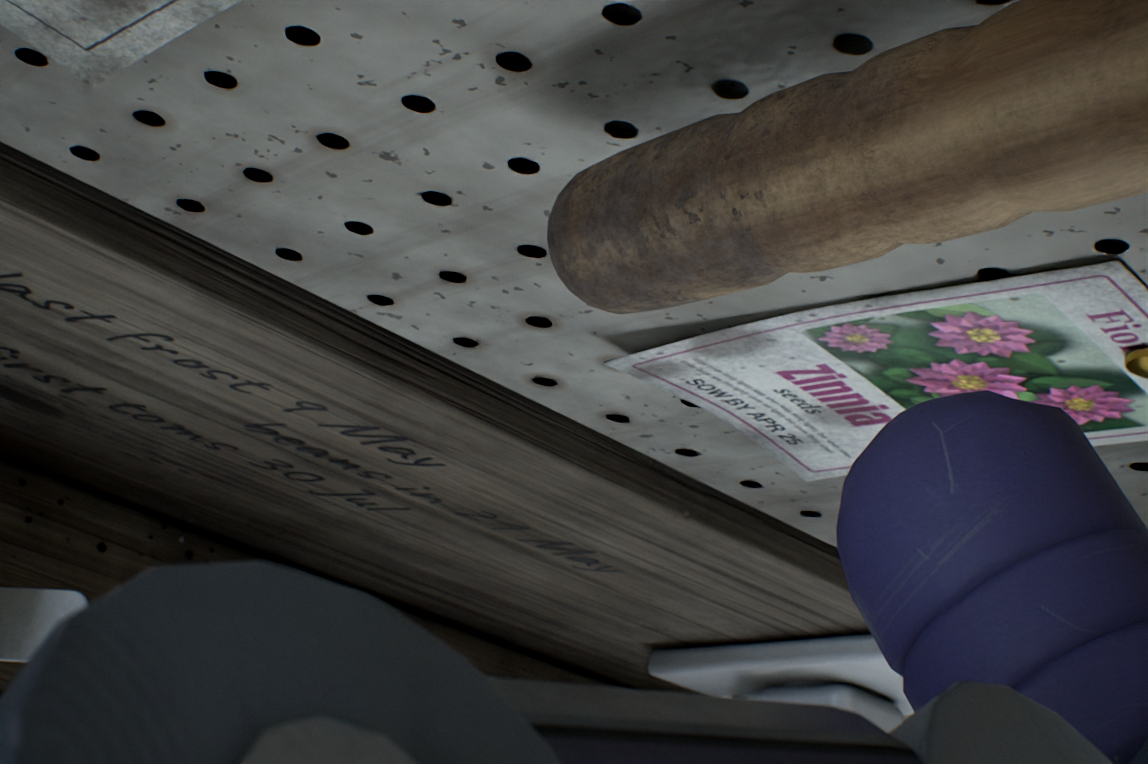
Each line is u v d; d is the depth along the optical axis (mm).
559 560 519
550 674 639
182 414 448
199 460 484
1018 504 108
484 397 424
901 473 112
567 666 655
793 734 70
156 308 382
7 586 501
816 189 243
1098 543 106
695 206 259
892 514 111
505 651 626
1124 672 101
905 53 235
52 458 507
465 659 58
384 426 431
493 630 619
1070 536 107
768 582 505
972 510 108
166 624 51
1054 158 218
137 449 484
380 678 55
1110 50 208
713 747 65
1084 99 212
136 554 532
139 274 366
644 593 538
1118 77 208
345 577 582
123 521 531
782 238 251
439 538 518
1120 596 104
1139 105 207
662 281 271
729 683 594
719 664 577
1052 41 214
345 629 55
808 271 259
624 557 505
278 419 439
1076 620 103
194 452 478
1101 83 210
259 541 556
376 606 57
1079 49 212
